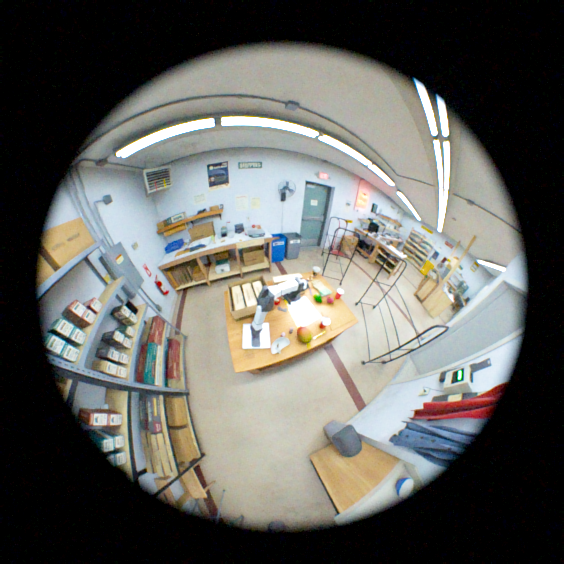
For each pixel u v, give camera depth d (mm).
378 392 914
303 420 811
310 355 1474
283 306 1113
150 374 490
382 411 524
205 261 2590
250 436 616
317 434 644
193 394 869
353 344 1556
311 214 3020
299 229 2998
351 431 422
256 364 726
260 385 1150
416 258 3902
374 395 898
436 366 571
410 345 1332
